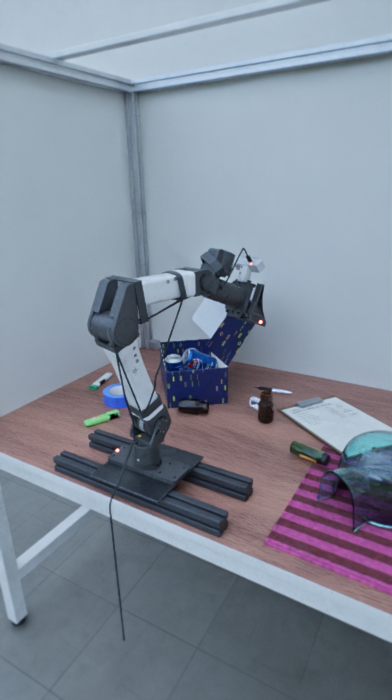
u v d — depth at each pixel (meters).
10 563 1.489
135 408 0.999
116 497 1.045
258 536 0.918
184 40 1.630
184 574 1.763
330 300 1.553
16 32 1.976
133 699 1.337
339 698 1.326
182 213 1.748
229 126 1.549
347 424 1.312
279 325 1.681
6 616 1.608
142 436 1.059
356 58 1.287
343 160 1.398
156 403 1.007
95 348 1.762
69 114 1.478
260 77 1.449
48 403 1.514
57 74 1.377
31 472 1.186
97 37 1.794
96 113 1.578
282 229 1.564
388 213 1.378
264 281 1.658
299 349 1.669
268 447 1.228
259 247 1.627
